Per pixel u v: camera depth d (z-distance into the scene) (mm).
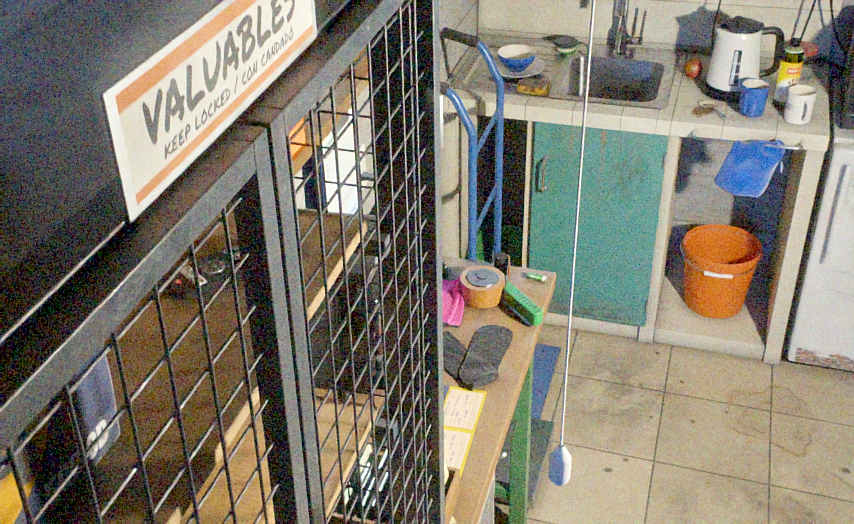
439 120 1278
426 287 1387
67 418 934
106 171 735
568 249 3582
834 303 3407
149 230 670
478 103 3366
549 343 3731
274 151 810
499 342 2316
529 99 3363
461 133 3592
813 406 3447
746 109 3201
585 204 3469
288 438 932
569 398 3487
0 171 736
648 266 3529
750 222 3950
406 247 1259
